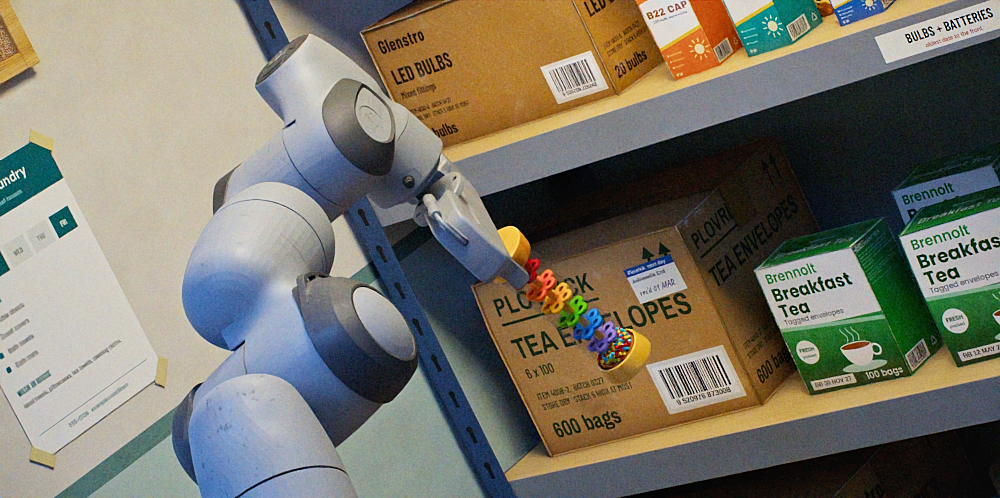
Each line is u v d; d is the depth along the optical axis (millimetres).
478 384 3531
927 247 3037
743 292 3298
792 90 2976
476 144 3328
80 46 3168
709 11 3095
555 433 3450
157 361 3149
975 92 3347
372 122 2586
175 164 3236
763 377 3290
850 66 2924
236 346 2268
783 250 3211
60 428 3028
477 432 3439
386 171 2589
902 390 3094
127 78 3210
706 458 3260
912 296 3154
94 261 3113
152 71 3241
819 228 3457
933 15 2845
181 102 3263
